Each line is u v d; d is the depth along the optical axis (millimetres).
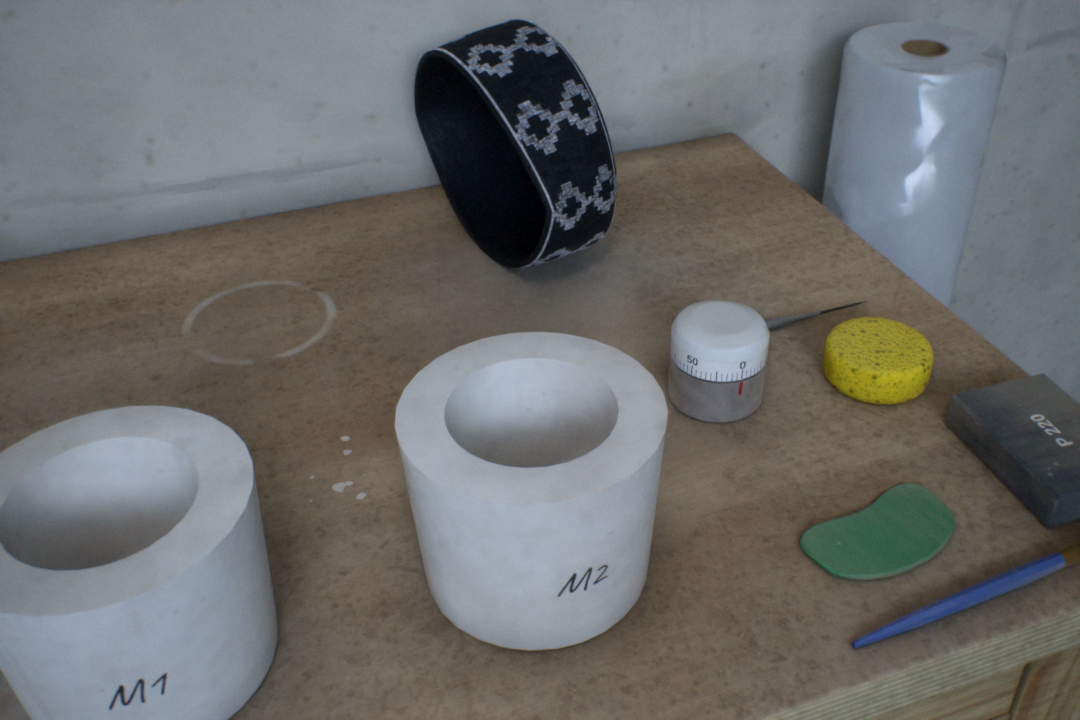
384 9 871
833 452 662
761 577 580
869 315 785
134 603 433
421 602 570
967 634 547
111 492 526
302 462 663
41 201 860
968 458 656
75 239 884
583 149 742
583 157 742
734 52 1005
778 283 822
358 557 597
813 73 1051
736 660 536
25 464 497
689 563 589
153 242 889
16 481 489
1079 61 1164
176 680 470
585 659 538
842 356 698
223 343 769
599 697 520
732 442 672
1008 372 726
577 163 739
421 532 531
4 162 834
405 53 897
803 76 1049
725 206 925
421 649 545
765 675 528
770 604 565
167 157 875
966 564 586
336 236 893
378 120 921
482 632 538
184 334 779
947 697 635
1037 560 574
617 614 547
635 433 507
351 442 677
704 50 993
